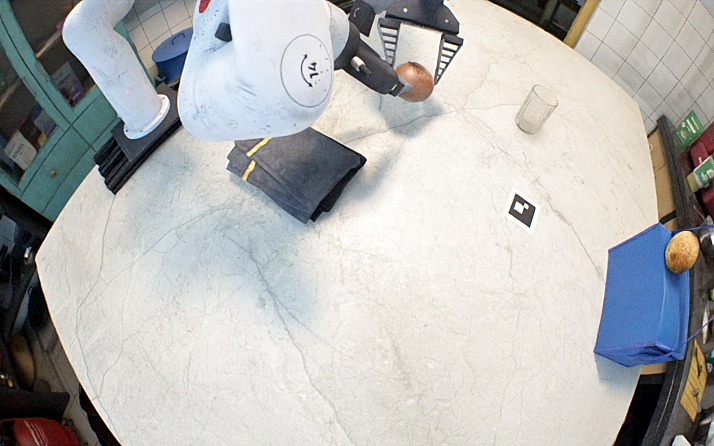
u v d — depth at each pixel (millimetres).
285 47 120
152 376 285
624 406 265
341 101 518
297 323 344
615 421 254
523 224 422
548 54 723
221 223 398
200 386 292
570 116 571
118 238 372
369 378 317
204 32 146
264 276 368
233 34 105
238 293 355
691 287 338
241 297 353
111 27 240
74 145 696
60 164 659
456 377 319
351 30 237
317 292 363
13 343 520
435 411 298
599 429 254
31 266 620
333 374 318
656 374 336
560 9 2331
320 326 344
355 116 502
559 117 561
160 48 1036
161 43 1071
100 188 413
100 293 326
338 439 278
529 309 360
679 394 208
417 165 460
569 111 581
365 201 425
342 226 406
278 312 348
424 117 511
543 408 290
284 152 412
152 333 314
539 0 3082
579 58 772
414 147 476
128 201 404
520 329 347
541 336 341
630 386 282
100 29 216
